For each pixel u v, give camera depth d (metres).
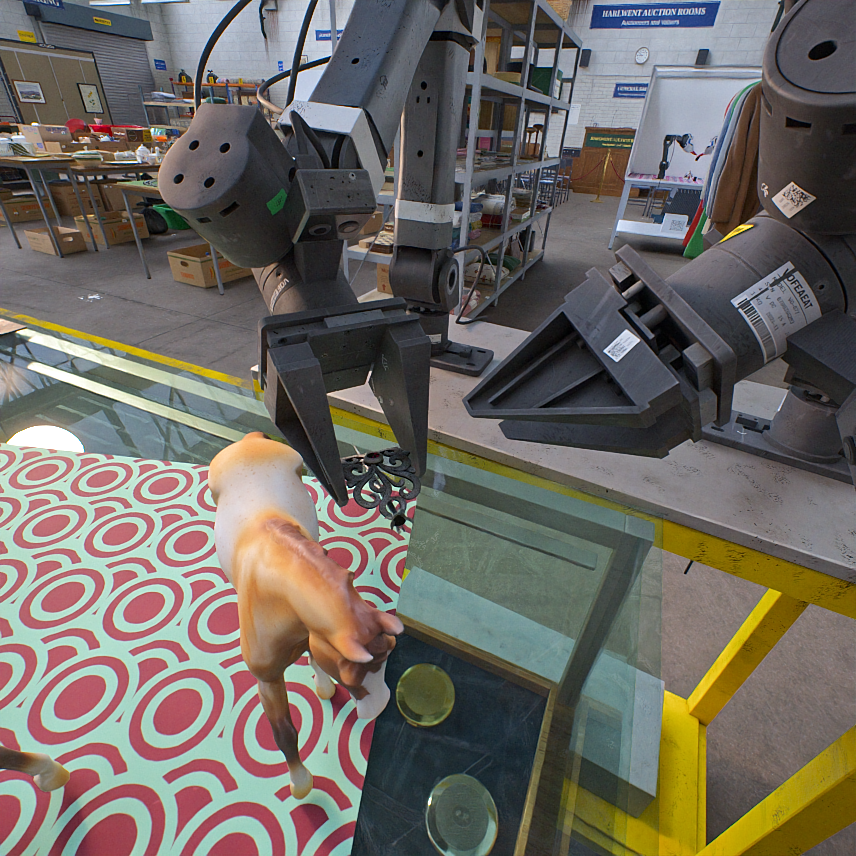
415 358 0.303
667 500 0.414
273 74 14.018
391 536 0.362
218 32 0.374
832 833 0.504
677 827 0.783
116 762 0.229
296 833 0.209
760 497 0.424
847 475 0.445
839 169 0.146
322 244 0.287
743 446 0.483
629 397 0.193
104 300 3.410
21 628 0.285
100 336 2.871
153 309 3.303
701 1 9.593
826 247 0.184
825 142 0.141
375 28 0.359
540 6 2.800
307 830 0.210
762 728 1.127
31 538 0.344
